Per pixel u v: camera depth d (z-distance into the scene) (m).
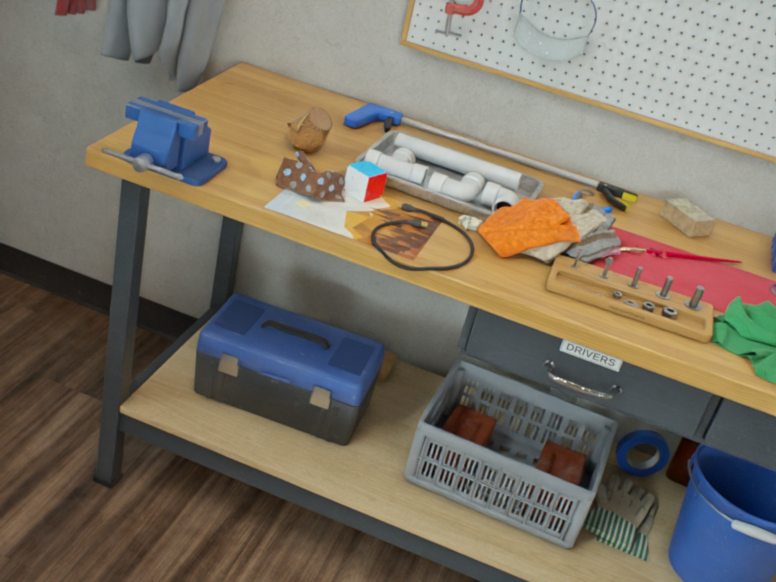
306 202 1.952
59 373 2.762
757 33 2.088
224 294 2.748
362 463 2.323
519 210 1.990
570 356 1.873
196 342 2.584
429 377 2.663
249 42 2.504
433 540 2.181
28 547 2.242
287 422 2.370
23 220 2.995
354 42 2.414
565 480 2.308
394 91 2.434
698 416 1.839
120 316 2.198
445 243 1.929
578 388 1.843
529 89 2.323
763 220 2.275
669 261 2.058
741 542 2.068
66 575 2.199
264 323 2.372
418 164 2.086
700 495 2.115
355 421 2.335
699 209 2.220
